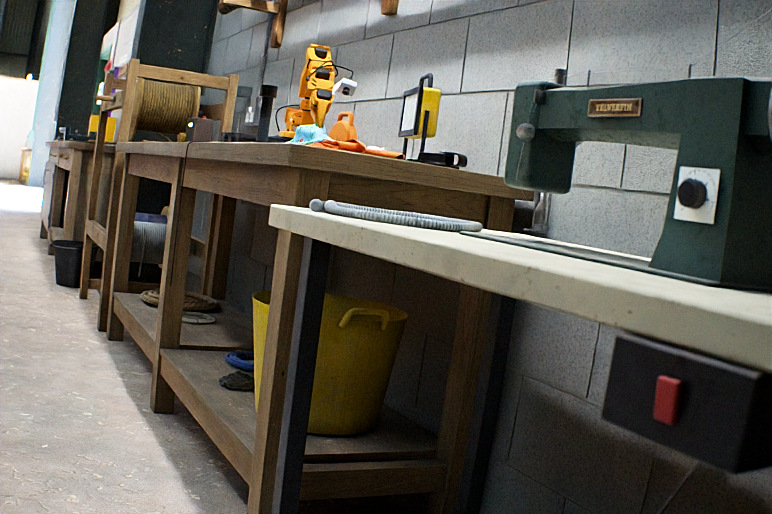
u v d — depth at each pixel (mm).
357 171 1604
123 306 3223
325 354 1856
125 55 7806
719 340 578
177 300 2569
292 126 2102
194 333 2878
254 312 1974
